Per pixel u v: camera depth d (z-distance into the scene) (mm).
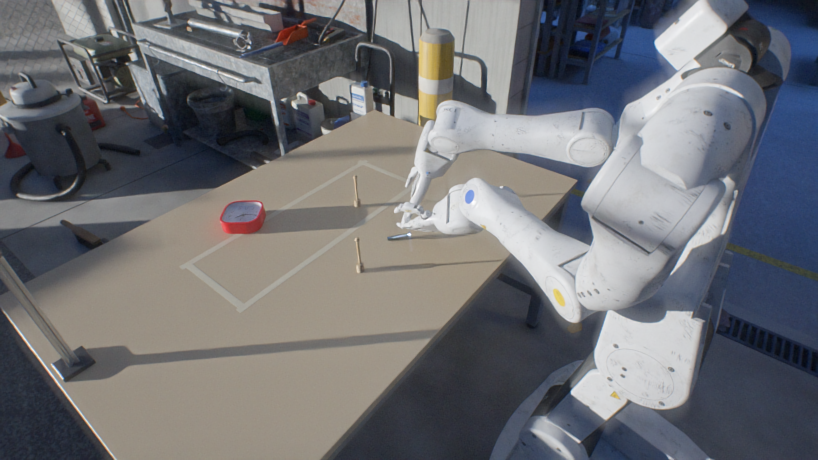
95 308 1078
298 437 834
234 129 3069
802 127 3401
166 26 2644
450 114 1019
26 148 2626
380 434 1572
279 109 2240
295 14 2788
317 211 1379
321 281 1147
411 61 2463
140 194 2722
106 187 2782
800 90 3958
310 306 1082
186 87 3122
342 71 2480
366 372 941
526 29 2103
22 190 2758
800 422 1604
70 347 991
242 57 2133
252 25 2627
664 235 439
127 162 3016
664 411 1637
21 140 2593
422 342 1000
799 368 1772
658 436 1084
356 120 1870
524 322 1956
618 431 1122
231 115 2993
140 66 3166
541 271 732
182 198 2689
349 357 969
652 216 439
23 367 1785
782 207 2609
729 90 482
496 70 2181
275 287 1130
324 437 834
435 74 1818
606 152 906
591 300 619
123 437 835
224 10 2651
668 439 1173
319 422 856
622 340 766
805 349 1849
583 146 913
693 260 666
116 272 1173
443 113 1028
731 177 558
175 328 1031
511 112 2316
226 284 1139
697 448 1155
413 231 1303
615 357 794
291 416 866
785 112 3607
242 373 939
